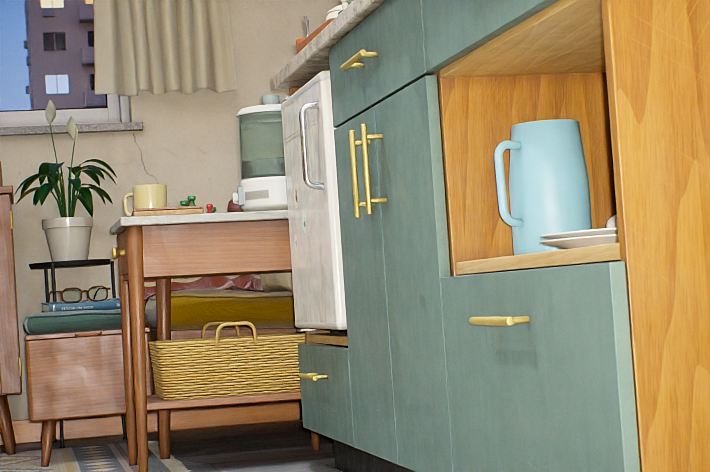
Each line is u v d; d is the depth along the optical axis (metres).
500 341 1.842
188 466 3.412
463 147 2.099
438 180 2.100
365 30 2.437
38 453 3.929
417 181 2.177
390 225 2.349
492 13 1.799
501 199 1.976
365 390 2.588
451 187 2.092
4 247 3.918
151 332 3.987
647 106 1.504
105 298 3.728
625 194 1.494
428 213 2.129
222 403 3.226
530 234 1.983
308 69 2.971
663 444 1.490
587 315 1.554
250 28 4.546
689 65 1.517
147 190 3.444
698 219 1.511
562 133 1.985
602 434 1.532
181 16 4.433
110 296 4.407
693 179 1.512
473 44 1.886
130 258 3.183
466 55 1.972
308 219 2.948
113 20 4.319
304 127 2.777
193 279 4.212
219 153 4.504
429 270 2.141
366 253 2.522
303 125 2.777
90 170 4.287
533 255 1.772
